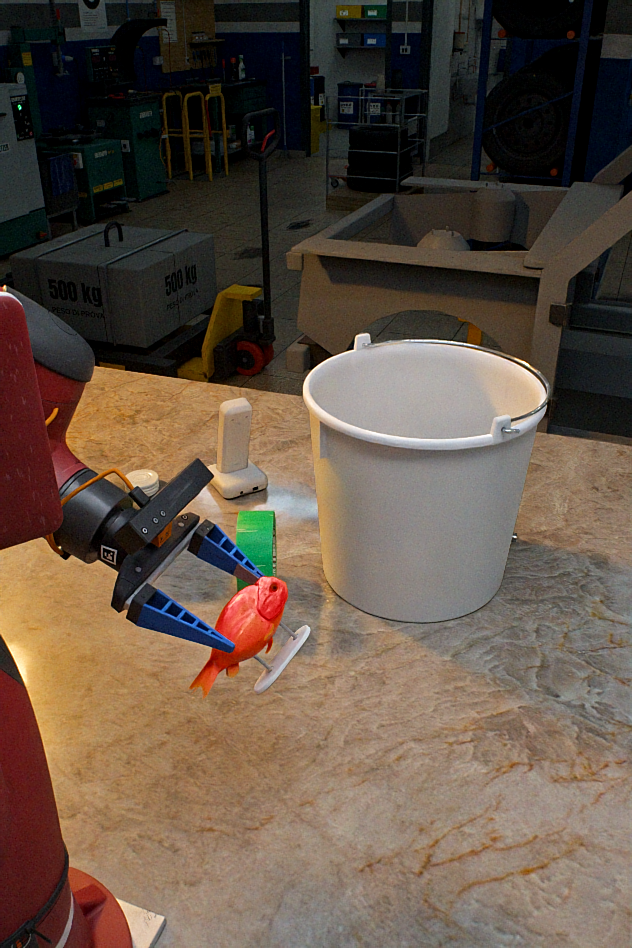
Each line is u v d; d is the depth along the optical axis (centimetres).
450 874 75.4
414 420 121.4
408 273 252.9
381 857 77.1
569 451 147.5
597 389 289.7
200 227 675.8
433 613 105.6
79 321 387.8
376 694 95.7
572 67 480.8
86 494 77.1
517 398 109.7
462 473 93.5
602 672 98.4
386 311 261.7
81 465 79.9
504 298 245.3
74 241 402.8
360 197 718.0
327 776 85.4
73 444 151.0
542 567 117.1
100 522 76.3
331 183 821.8
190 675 98.5
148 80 853.2
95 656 101.5
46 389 74.8
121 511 79.2
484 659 100.7
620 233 207.9
